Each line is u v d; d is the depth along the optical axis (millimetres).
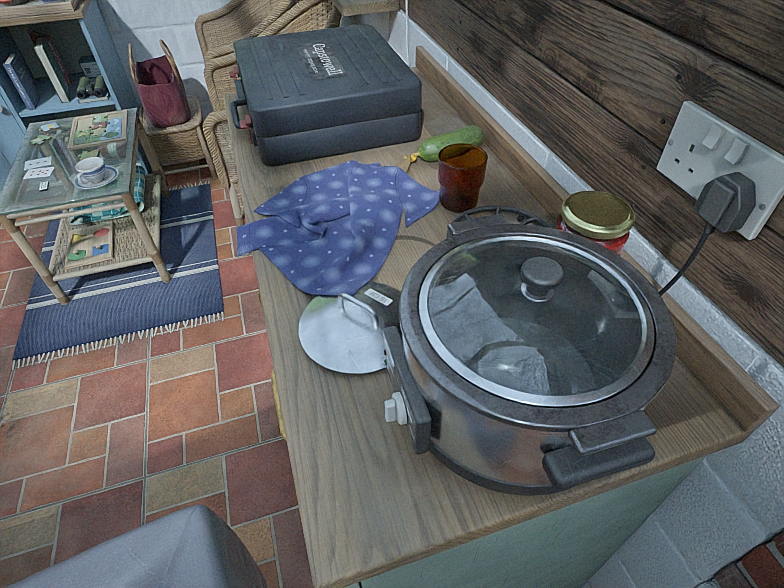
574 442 385
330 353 625
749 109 489
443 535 486
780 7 440
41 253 2153
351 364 616
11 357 1766
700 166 545
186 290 1981
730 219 501
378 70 984
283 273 747
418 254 777
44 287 2006
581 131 745
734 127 504
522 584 838
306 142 947
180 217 2320
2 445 1529
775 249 497
